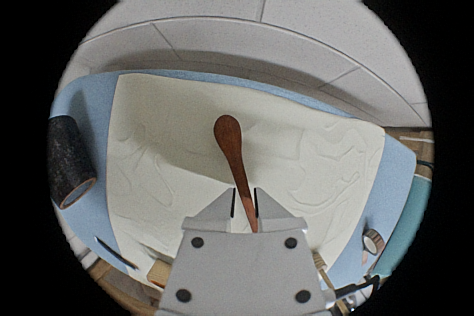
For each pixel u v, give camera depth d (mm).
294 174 138
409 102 180
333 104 456
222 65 383
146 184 139
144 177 138
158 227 145
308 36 176
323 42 176
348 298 685
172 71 127
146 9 133
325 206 143
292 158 136
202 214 93
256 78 438
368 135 133
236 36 228
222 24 194
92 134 131
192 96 128
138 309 315
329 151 135
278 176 138
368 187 142
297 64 283
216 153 135
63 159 78
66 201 83
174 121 131
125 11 121
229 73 439
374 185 142
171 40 253
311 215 144
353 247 155
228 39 243
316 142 134
